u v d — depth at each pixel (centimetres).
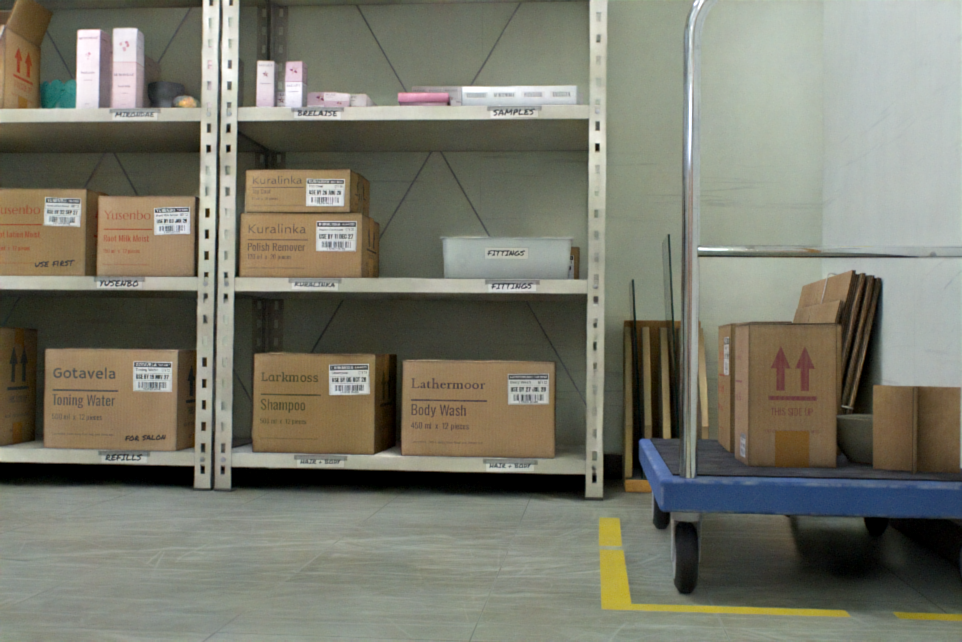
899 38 234.4
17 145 318.3
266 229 279.9
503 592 166.5
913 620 152.1
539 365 273.5
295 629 143.2
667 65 316.5
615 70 317.7
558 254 275.3
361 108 277.1
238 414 324.8
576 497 274.5
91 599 158.6
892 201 238.6
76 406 283.4
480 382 274.3
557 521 235.8
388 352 321.4
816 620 151.4
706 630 145.3
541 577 177.7
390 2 320.3
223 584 169.7
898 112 234.6
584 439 315.9
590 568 185.5
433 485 295.0
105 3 324.5
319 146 314.1
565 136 294.9
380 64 323.7
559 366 317.0
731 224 313.8
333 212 279.3
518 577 177.5
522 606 157.5
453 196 320.9
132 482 293.6
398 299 316.0
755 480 161.6
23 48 298.2
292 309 324.2
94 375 283.1
